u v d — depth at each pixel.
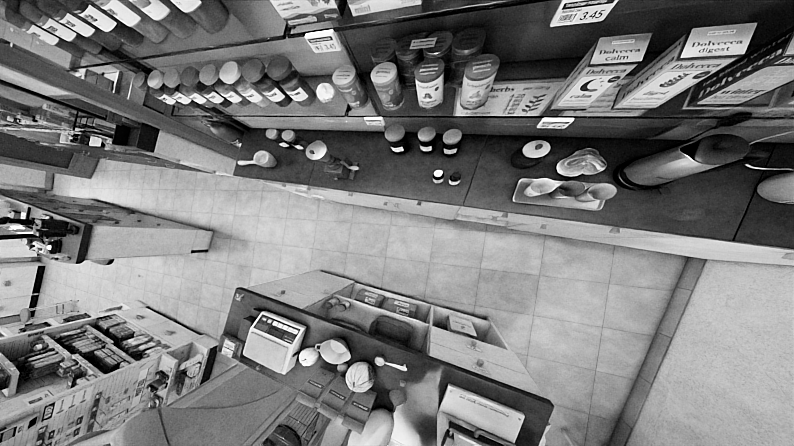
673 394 1.136
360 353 0.945
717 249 0.848
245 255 2.415
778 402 0.828
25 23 0.532
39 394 1.803
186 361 2.186
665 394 1.168
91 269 3.486
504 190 0.807
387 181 0.960
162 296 2.864
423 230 1.785
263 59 0.645
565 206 0.728
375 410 0.861
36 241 1.847
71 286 3.677
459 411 0.789
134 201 3.171
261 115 0.740
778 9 0.324
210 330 2.544
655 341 1.291
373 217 1.934
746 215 0.608
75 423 1.616
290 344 0.974
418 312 1.654
